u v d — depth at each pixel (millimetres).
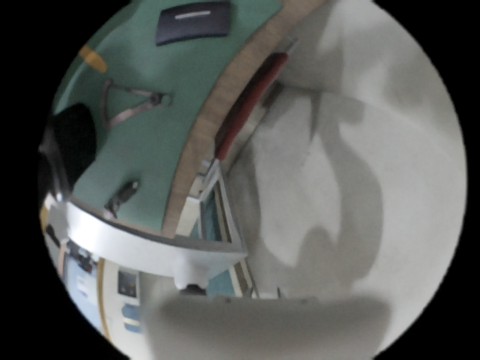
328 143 466
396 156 232
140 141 119
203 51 86
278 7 56
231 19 65
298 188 537
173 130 129
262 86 209
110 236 232
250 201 786
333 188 408
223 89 123
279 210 586
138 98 90
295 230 485
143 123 109
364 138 339
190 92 111
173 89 102
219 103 132
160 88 95
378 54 99
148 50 60
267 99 897
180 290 352
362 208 305
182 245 362
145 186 156
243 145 1084
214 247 441
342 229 339
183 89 106
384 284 149
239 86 126
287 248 484
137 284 851
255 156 887
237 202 905
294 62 431
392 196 229
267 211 647
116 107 81
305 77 515
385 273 165
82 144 56
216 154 273
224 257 467
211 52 89
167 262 396
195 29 60
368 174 311
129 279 869
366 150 328
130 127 104
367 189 305
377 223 250
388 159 257
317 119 537
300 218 485
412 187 174
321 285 312
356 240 288
